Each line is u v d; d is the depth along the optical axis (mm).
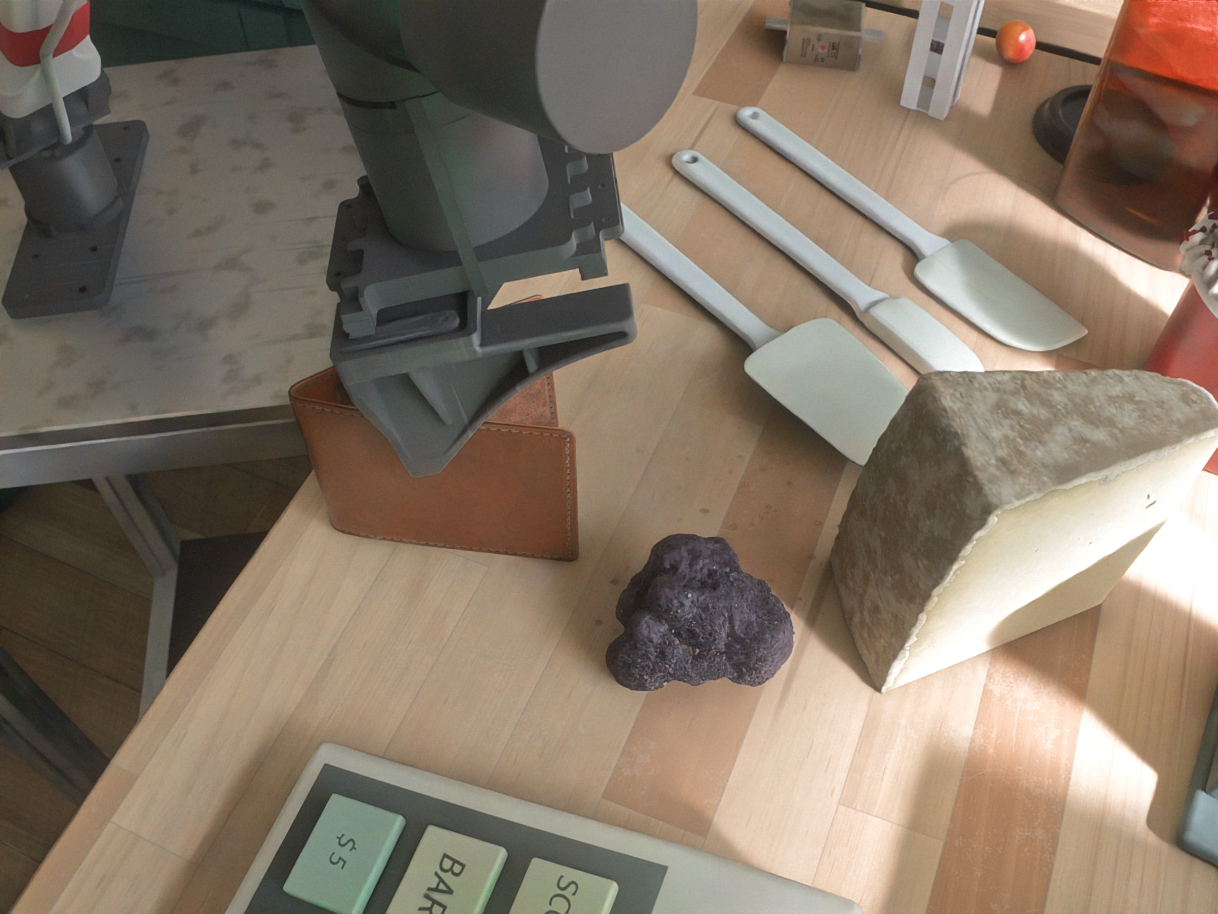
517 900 338
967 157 660
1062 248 612
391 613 461
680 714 436
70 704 1408
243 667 443
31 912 379
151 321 673
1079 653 455
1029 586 415
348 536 483
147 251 712
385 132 317
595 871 346
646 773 421
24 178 670
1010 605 422
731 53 723
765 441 521
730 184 625
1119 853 403
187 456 661
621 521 491
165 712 430
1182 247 478
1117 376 383
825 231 613
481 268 345
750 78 705
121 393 636
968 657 451
